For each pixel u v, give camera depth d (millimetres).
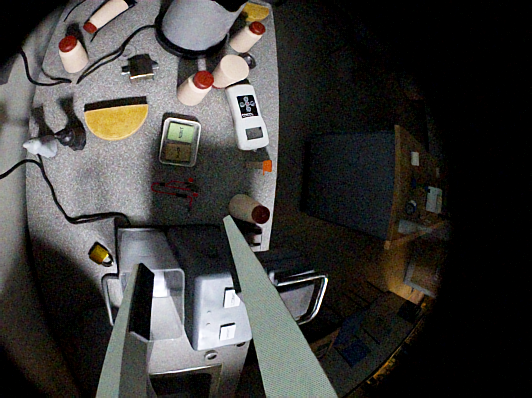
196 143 492
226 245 68
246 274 54
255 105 498
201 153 512
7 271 302
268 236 611
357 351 1613
